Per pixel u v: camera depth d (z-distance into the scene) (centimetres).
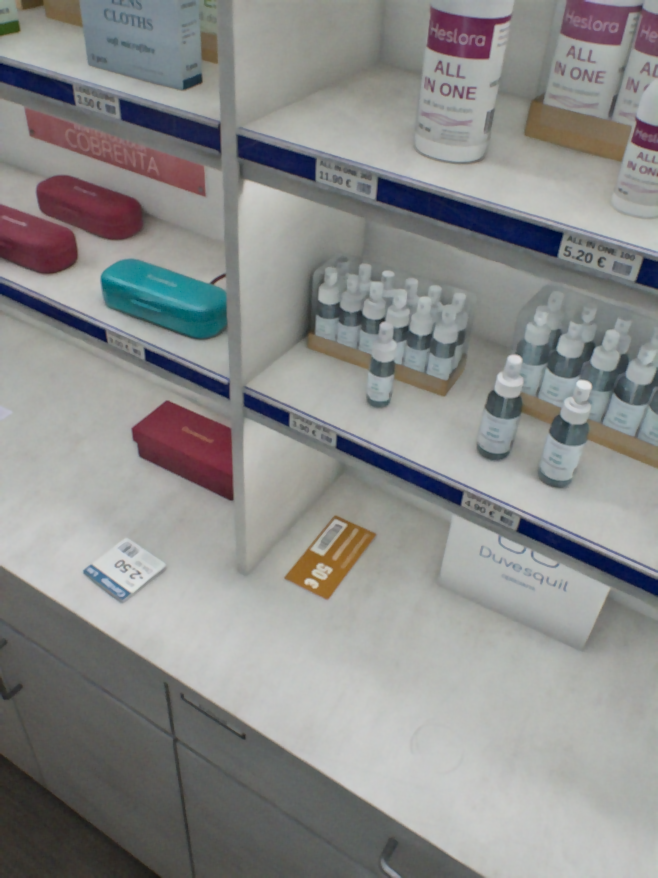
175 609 104.0
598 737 93.4
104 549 110.9
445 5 59.2
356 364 91.7
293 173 68.8
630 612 107.3
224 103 68.7
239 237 76.3
